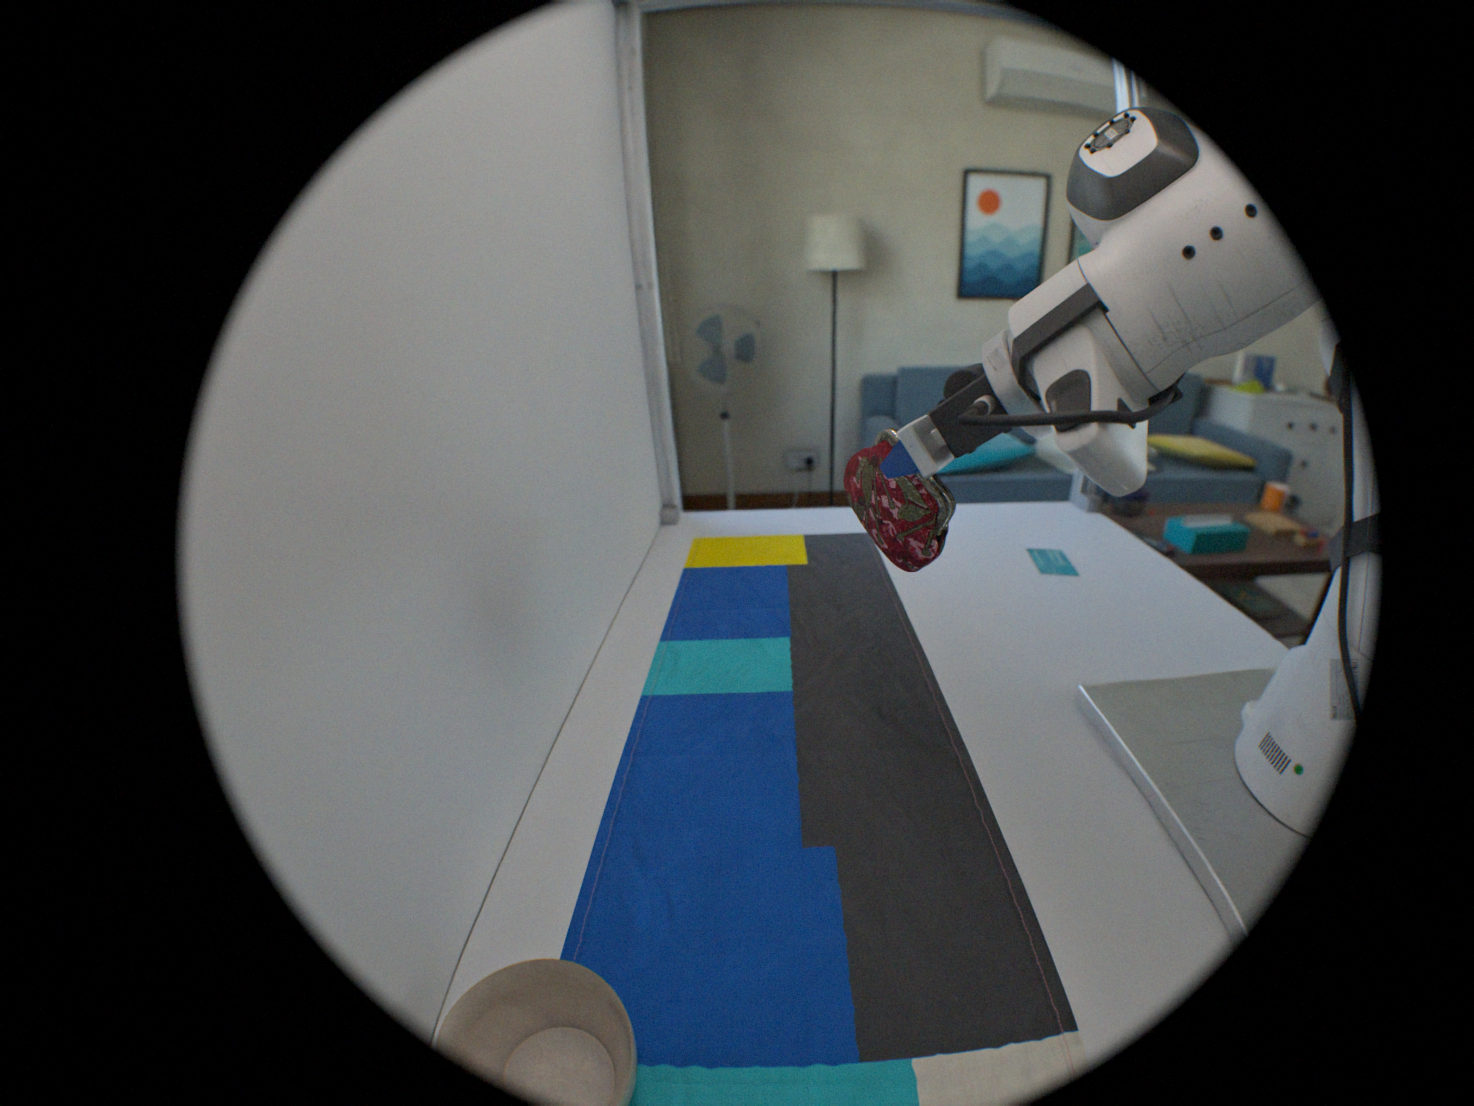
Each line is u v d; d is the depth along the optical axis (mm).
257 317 168
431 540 295
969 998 260
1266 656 516
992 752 428
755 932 302
